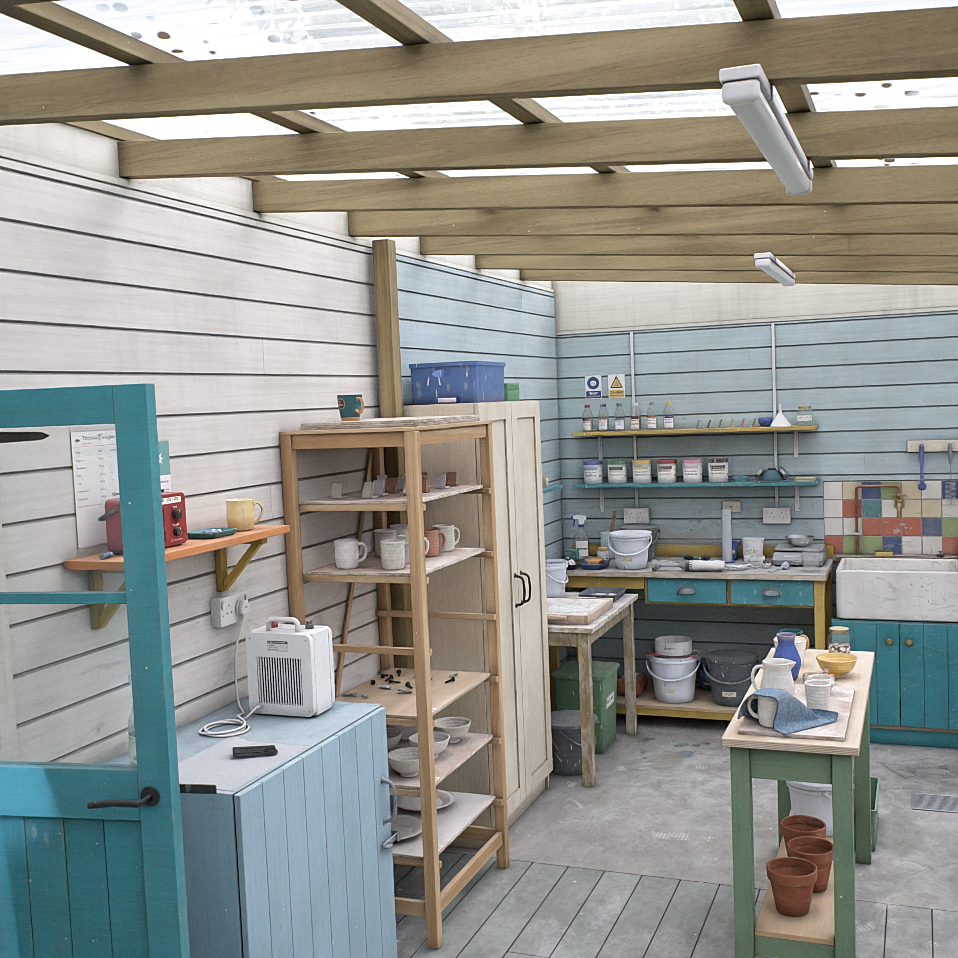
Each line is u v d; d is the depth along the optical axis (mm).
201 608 3346
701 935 3726
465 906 4013
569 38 1899
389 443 3626
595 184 3241
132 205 3074
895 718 5577
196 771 2834
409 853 3779
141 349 3102
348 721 3229
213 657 3400
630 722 5955
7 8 1893
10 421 2351
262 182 3637
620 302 6511
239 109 2155
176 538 3012
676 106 11077
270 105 2117
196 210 3347
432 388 4577
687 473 6283
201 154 2946
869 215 3595
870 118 2349
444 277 5098
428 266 4933
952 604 5457
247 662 3329
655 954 3612
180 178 3299
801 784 3948
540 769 5021
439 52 1985
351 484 4240
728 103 1715
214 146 2929
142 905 2395
